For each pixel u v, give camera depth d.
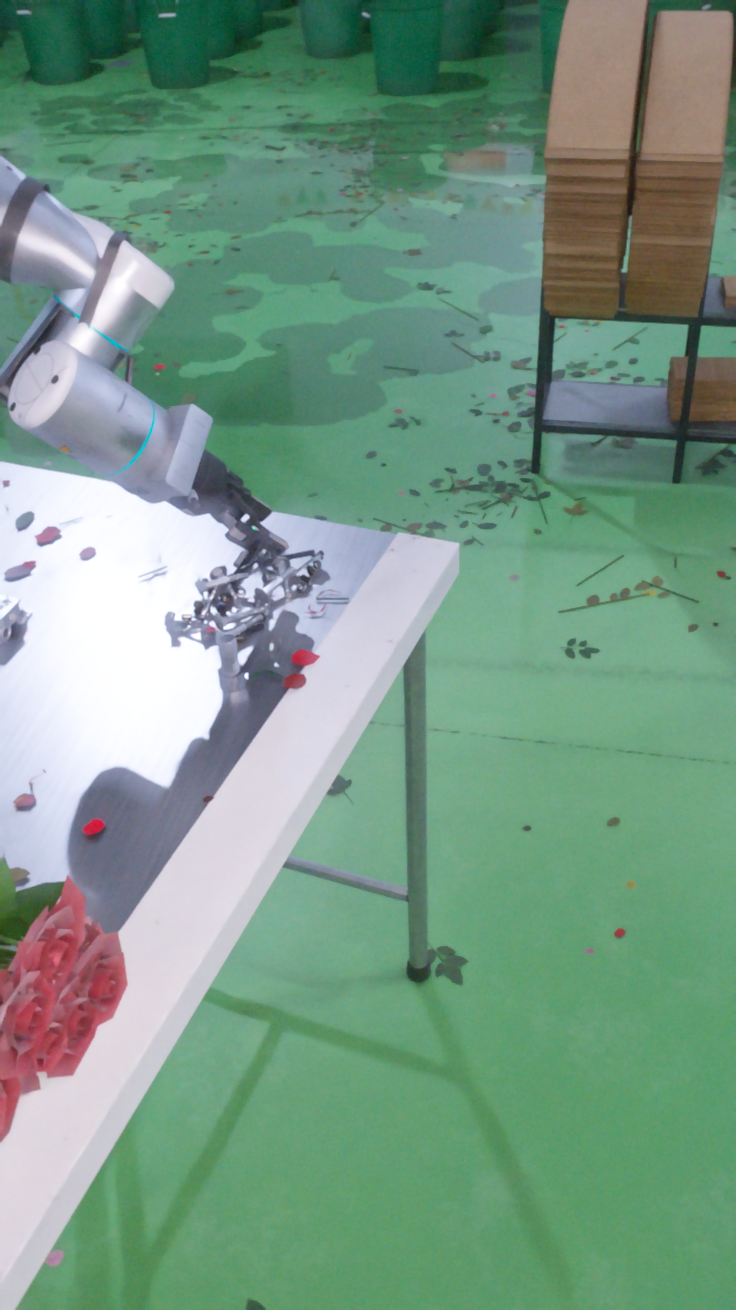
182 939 1.135
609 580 3.057
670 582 3.041
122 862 1.215
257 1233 1.796
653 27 2.825
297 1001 2.111
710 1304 1.696
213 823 1.250
